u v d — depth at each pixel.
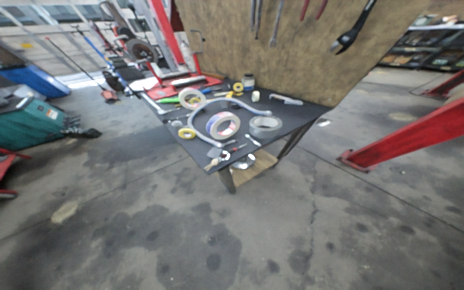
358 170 1.176
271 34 0.489
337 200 0.996
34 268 0.812
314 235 0.845
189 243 0.856
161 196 1.112
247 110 0.539
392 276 0.693
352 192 1.034
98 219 1.005
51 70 3.564
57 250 0.874
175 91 0.729
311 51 0.431
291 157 1.337
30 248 0.893
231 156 0.356
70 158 1.539
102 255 0.839
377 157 1.023
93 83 3.975
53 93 3.097
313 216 0.926
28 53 3.181
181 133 0.394
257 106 0.560
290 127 0.435
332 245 0.802
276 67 0.563
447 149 1.285
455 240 0.783
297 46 0.452
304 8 0.345
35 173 1.399
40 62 3.373
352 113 1.860
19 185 1.295
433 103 1.918
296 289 0.681
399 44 2.932
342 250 0.782
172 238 0.883
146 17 1.175
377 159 1.033
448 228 0.828
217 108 0.570
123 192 1.163
